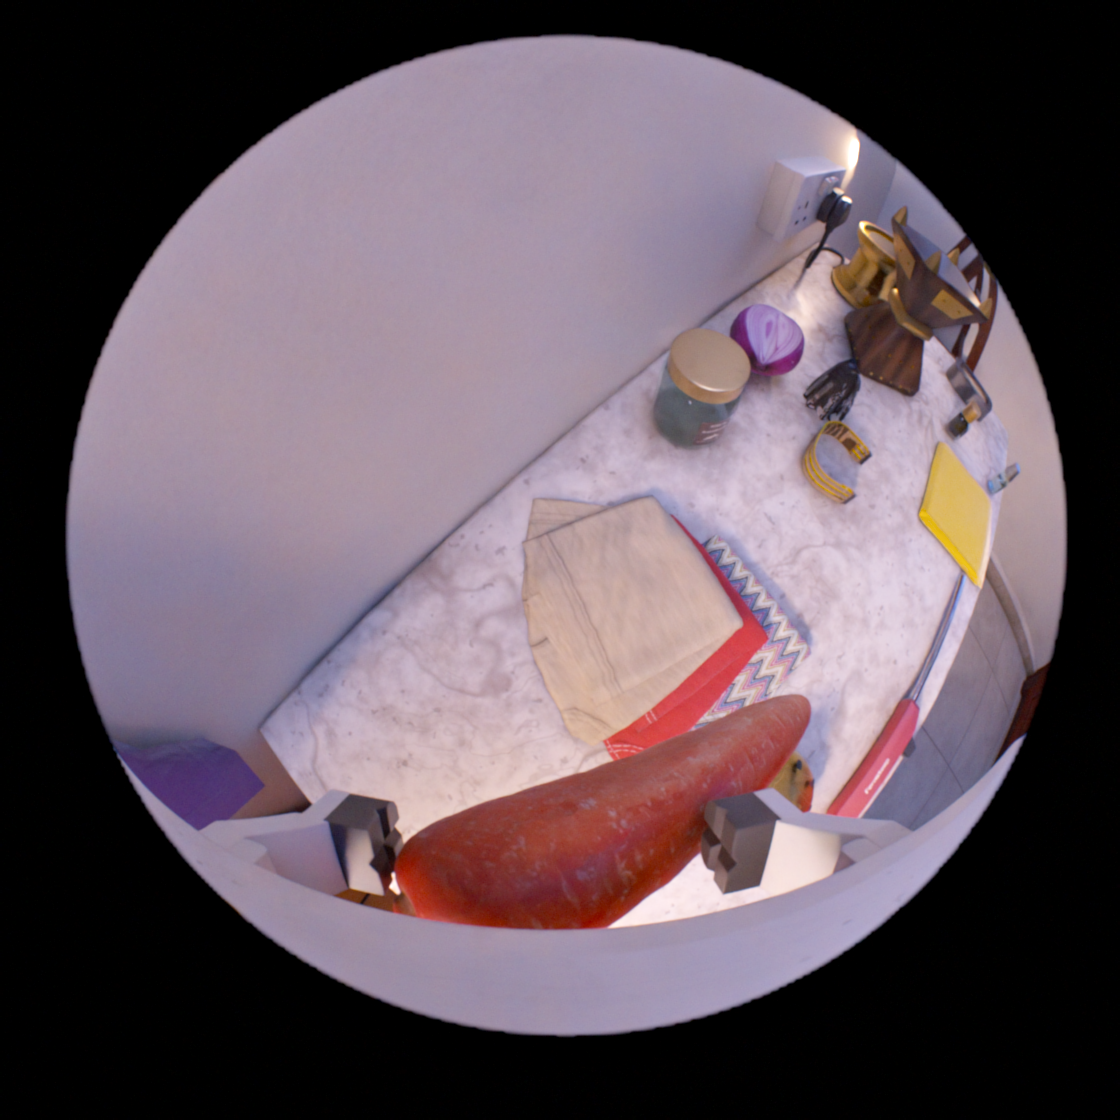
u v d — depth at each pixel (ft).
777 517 1.122
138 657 0.440
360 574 0.928
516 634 1.037
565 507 1.118
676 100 0.435
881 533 1.108
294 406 0.485
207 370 0.335
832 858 0.165
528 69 0.271
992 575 3.543
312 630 0.914
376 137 0.267
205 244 0.217
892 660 0.994
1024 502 2.607
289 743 0.936
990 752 2.920
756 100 0.483
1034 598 2.827
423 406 0.703
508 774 0.935
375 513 0.816
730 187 0.781
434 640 1.031
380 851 0.217
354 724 0.962
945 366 1.347
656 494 1.141
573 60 0.276
